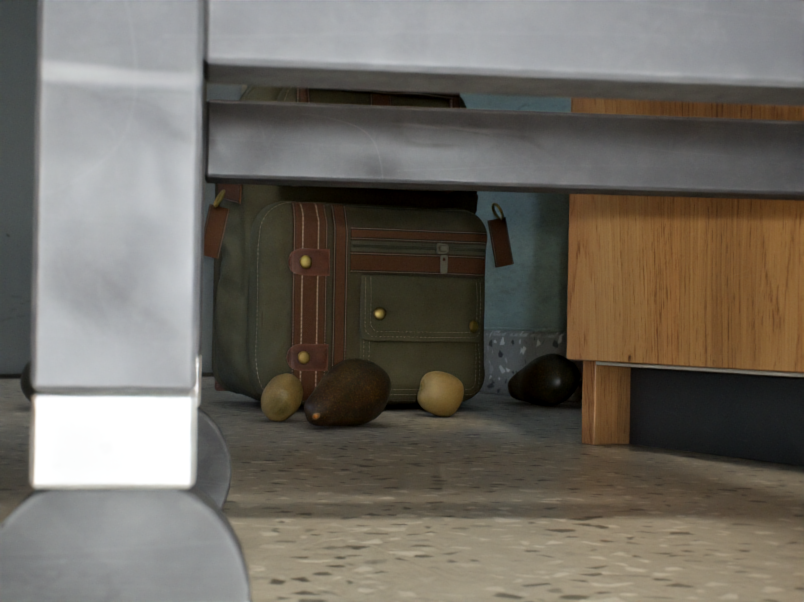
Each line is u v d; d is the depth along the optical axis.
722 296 1.100
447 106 1.684
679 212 1.141
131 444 0.357
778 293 1.052
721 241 1.102
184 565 0.364
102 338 0.354
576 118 0.690
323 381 1.402
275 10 0.362
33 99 2.268
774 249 1.056
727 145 0.700
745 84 0.380
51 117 0.353
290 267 1.604
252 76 0.380
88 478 0.356
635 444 1.270
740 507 0.858
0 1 2.240
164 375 0.356
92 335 0.354
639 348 1.178
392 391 1.653
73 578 0.361
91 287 0.354
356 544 0.695
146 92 0.356
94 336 0.354
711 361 1.108
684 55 0.376
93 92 0.354
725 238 1.098
